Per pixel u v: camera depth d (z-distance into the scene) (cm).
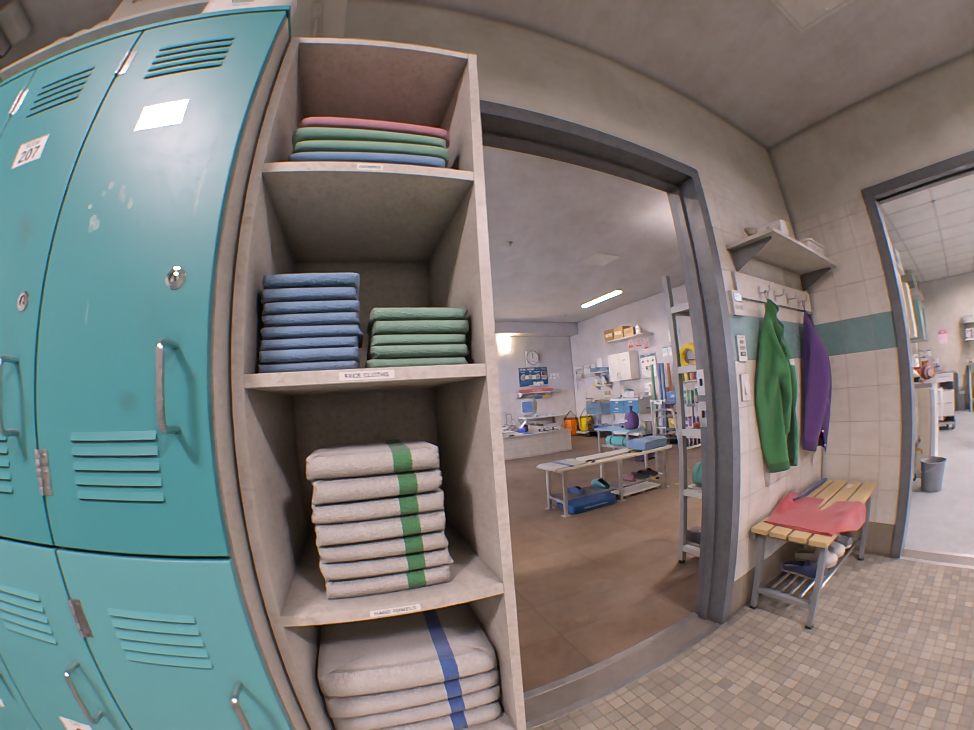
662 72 137.5
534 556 242.5
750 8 85.0
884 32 61.8
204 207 33.5
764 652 100.4
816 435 152.5
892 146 107.0
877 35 66.0
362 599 46.5
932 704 31.3
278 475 55.1
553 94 115.3
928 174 91.3
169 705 23.8
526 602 180.5
